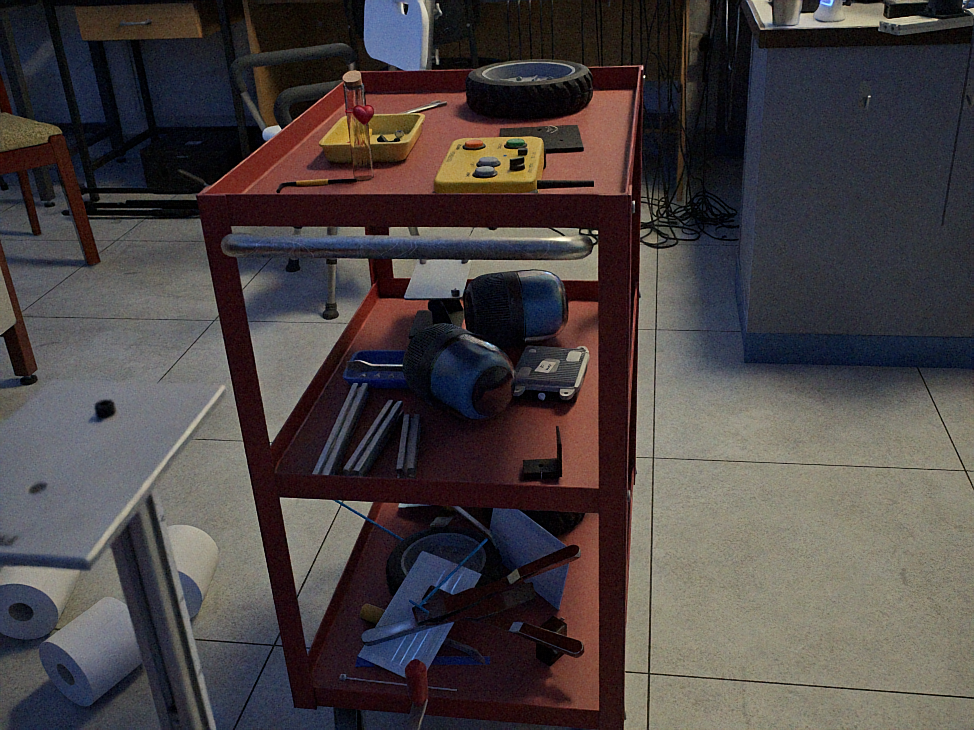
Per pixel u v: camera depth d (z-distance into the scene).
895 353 2.332
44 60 4.205
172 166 3.809
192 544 1.706
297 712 1.506
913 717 1.437
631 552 1.797
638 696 1.499
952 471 1.966
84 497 0.397
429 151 1.185
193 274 3.092
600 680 1.193
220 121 4.194
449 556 1.509
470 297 1.398
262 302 2.874
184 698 0.521
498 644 1.371
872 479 1.956
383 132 1.256
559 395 1.290
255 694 1.542
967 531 1.800
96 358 2.608
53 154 3.015
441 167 1.009
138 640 0.507
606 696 1.203
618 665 1.178
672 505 1.915
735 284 2.759
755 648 1.573
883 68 2.053
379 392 1.345
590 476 1.144
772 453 2.054
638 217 1.480
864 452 2.040
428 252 0.898
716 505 1.908
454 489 1.101
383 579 1.505
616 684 1.192
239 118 3.555
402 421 1.274
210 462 2.135
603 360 0.996
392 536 1.597
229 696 1.541
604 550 1.104
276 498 1.142
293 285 2.973
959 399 2.203
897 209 2.180
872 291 2.274
